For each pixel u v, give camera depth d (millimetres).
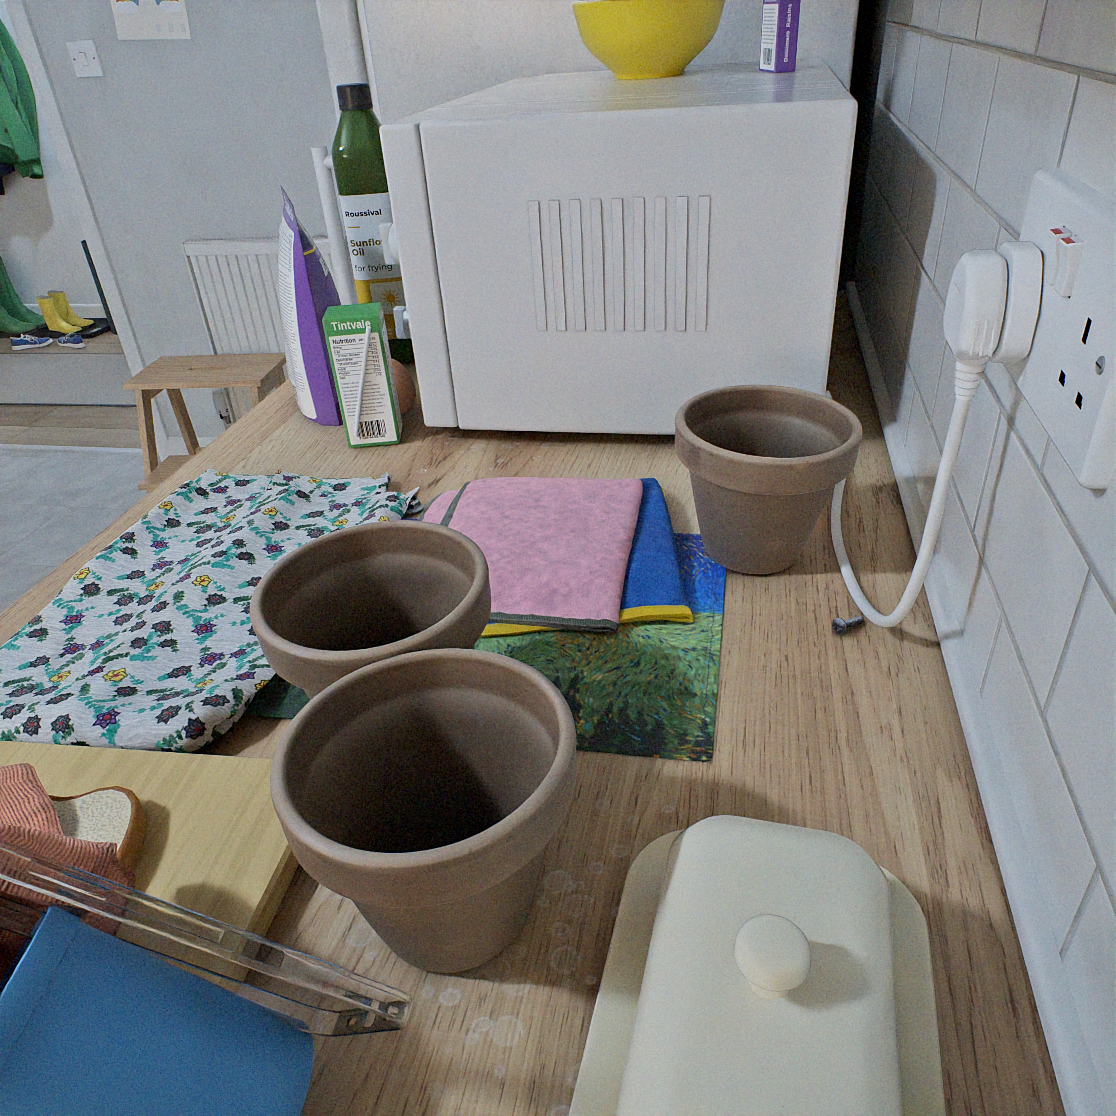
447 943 325
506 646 527
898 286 766
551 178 642
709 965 281
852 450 513
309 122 2293
